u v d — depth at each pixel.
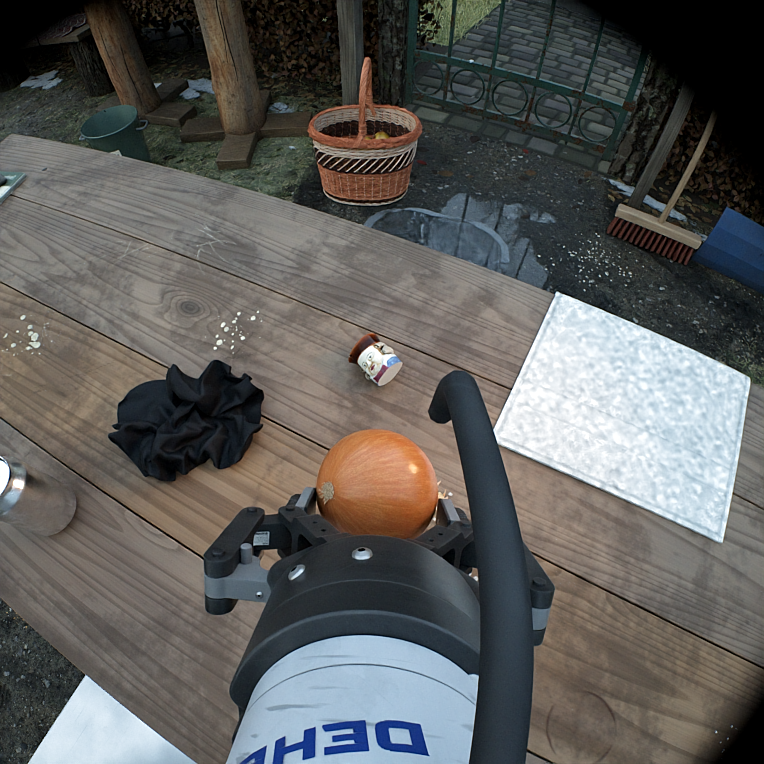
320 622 0.100
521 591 0.058
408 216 1.732
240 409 0.543
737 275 1.478
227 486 0.505
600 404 0.509
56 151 0.843
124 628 0.447
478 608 0.128
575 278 1.549
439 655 0.098
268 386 0.557
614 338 0.546
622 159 1.698
